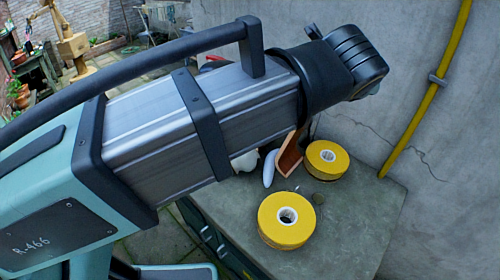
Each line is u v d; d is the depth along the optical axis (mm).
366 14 417
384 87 476
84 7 3376
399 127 492
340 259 410
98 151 111
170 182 151
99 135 121
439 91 373
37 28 2817
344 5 442
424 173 484
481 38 247
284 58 170
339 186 563
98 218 125
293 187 565
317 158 587
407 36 374
